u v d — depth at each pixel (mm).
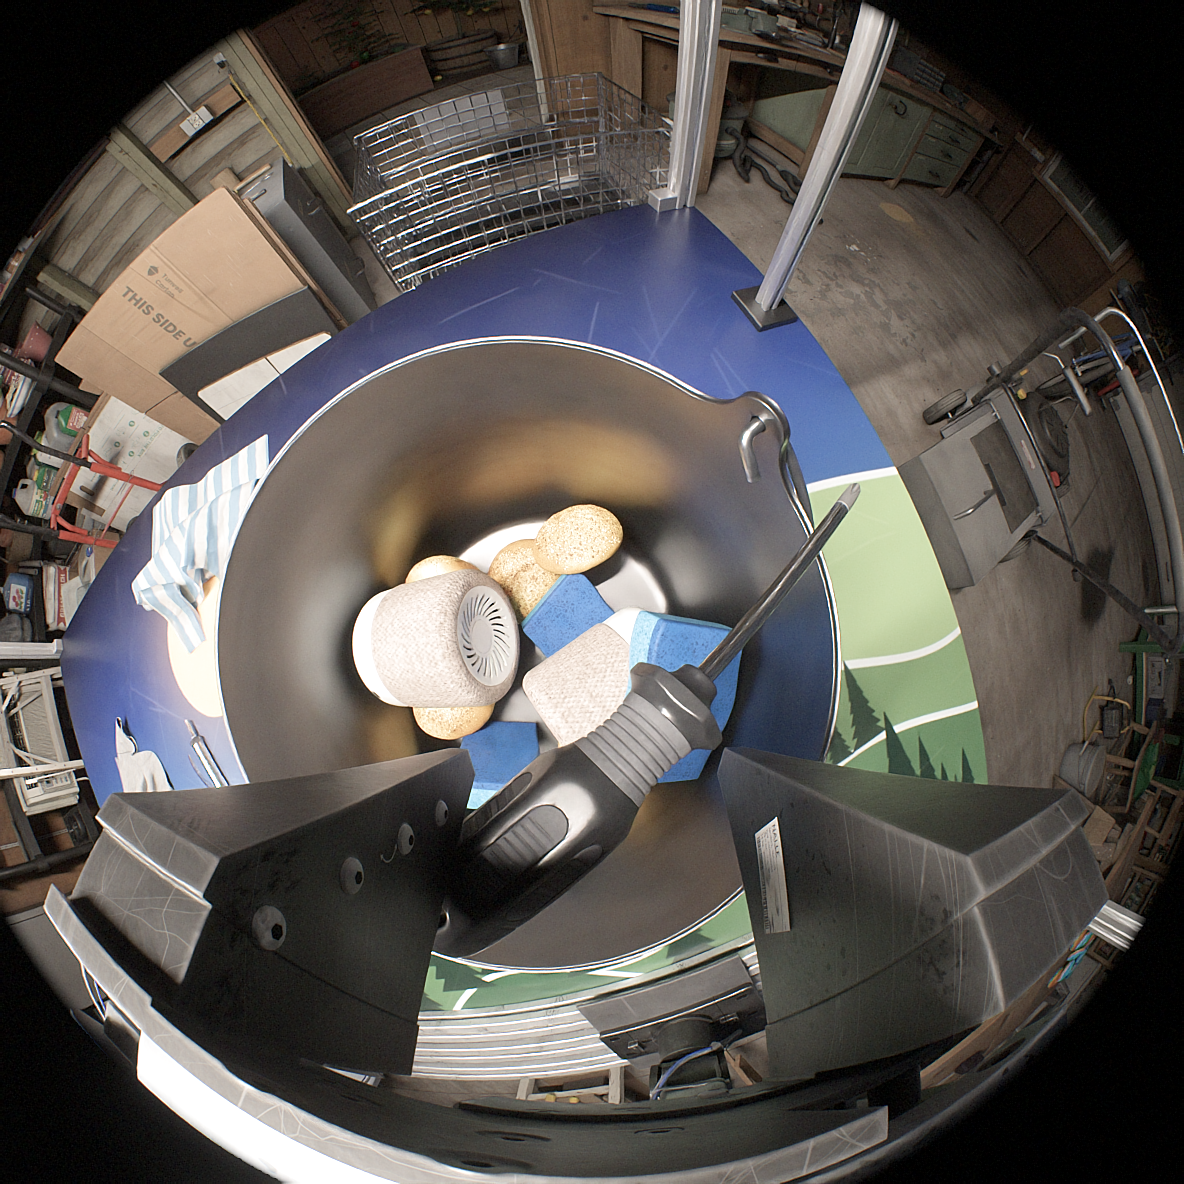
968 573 756
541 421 263
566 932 200
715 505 246
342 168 1400
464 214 1153
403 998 51
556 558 335
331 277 883
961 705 372
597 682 272
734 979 327
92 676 467
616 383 213
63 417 625
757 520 219
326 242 832
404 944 58
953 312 1114
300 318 733
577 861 94
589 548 329
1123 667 904
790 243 292
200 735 435
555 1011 351
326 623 292
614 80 855
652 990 332
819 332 1149
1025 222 806
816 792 57
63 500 649
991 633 1042
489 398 241
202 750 418
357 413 214
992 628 1043
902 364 1122
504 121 780
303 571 258
